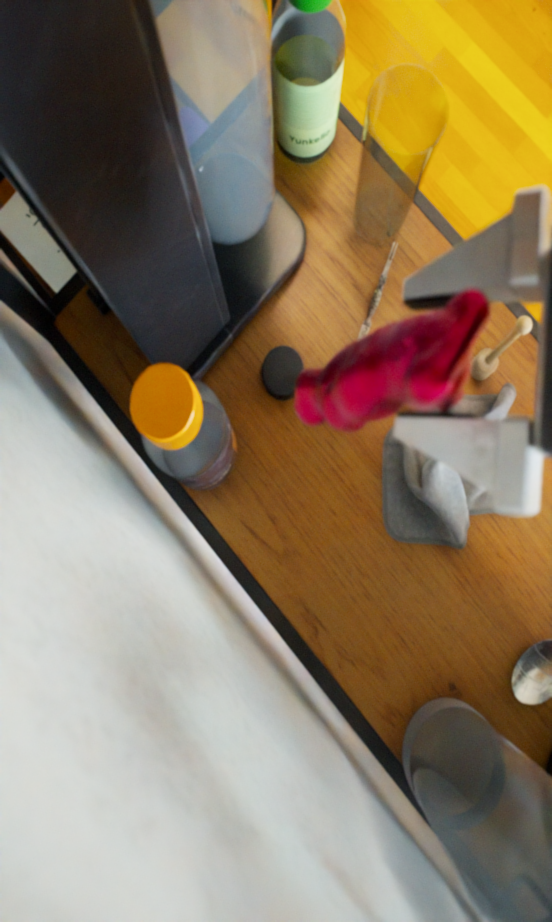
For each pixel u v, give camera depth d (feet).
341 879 0.844
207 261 1.363
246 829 0.669
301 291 1.841
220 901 0.509
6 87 0.654
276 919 0.577
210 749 0.749
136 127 0.867
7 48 0.625
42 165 0.770
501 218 0.672
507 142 4.944
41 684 0.502
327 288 1.842
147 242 1.099
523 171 4.911
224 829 0.618
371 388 0.722
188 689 0.842
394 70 5.031
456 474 1.703
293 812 0.868
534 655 1.693
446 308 0.664
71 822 0.409
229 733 0.865
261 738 1.002
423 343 0.649
